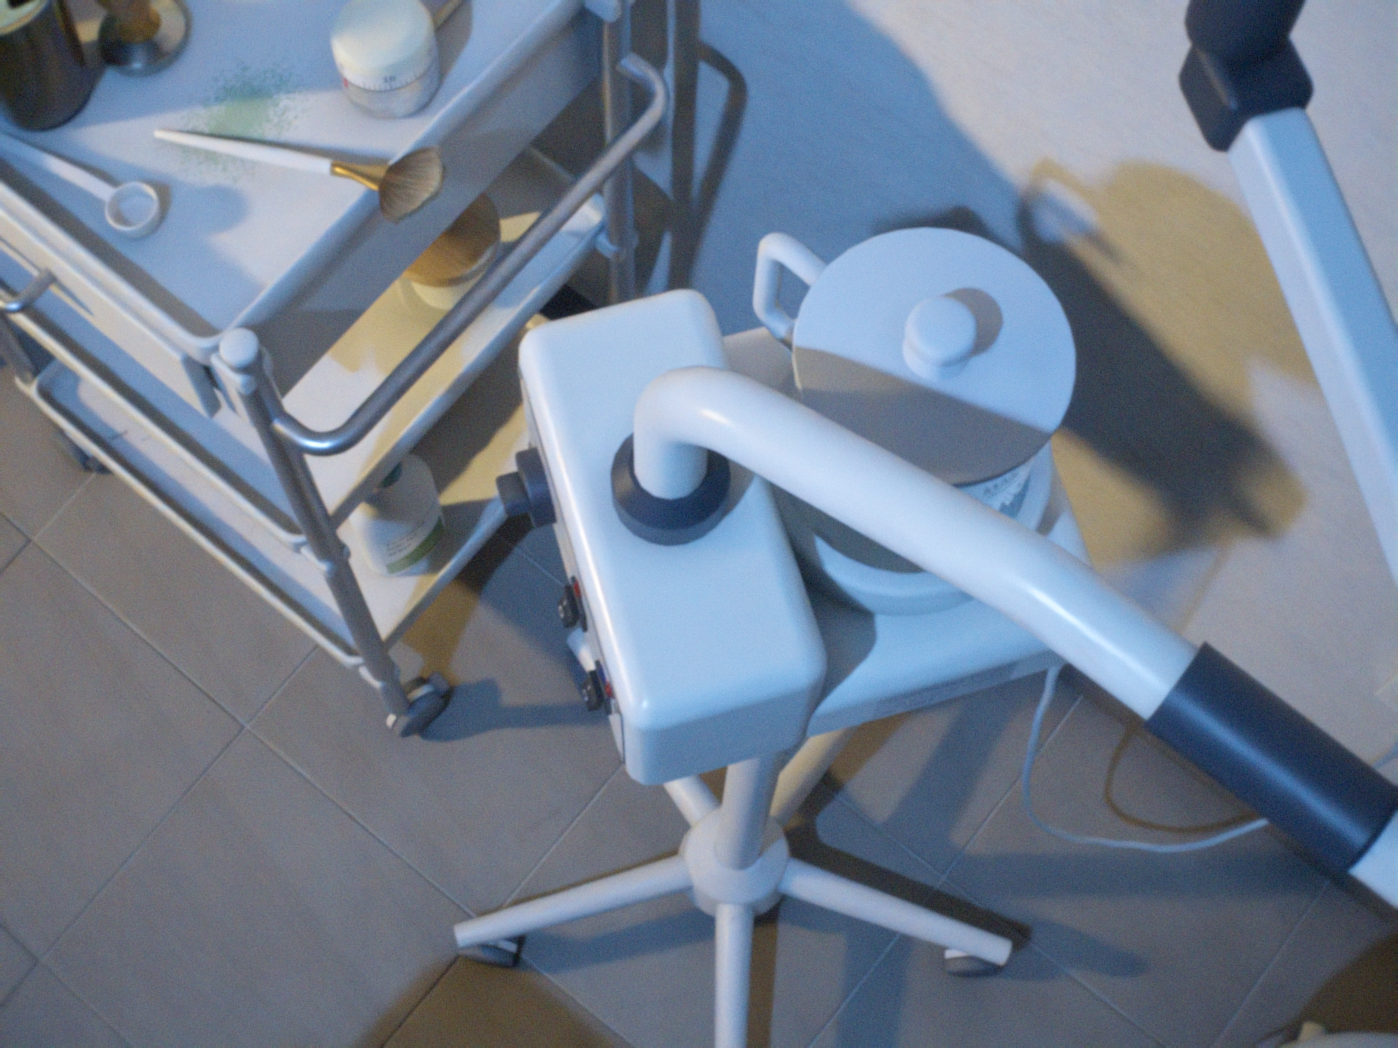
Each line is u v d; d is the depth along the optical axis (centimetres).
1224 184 116.7
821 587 94.2
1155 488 152.9
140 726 190.9
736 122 152.1
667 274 184.2
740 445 75.4
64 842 186.7
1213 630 165.3
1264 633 159.3
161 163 121.6
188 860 186.5
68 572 196.4
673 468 83.3
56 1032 180.3
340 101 123.3
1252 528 147.2
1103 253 131.9
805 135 146.6
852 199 149.5
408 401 152.2
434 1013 182.1
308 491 132.9
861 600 93.2
